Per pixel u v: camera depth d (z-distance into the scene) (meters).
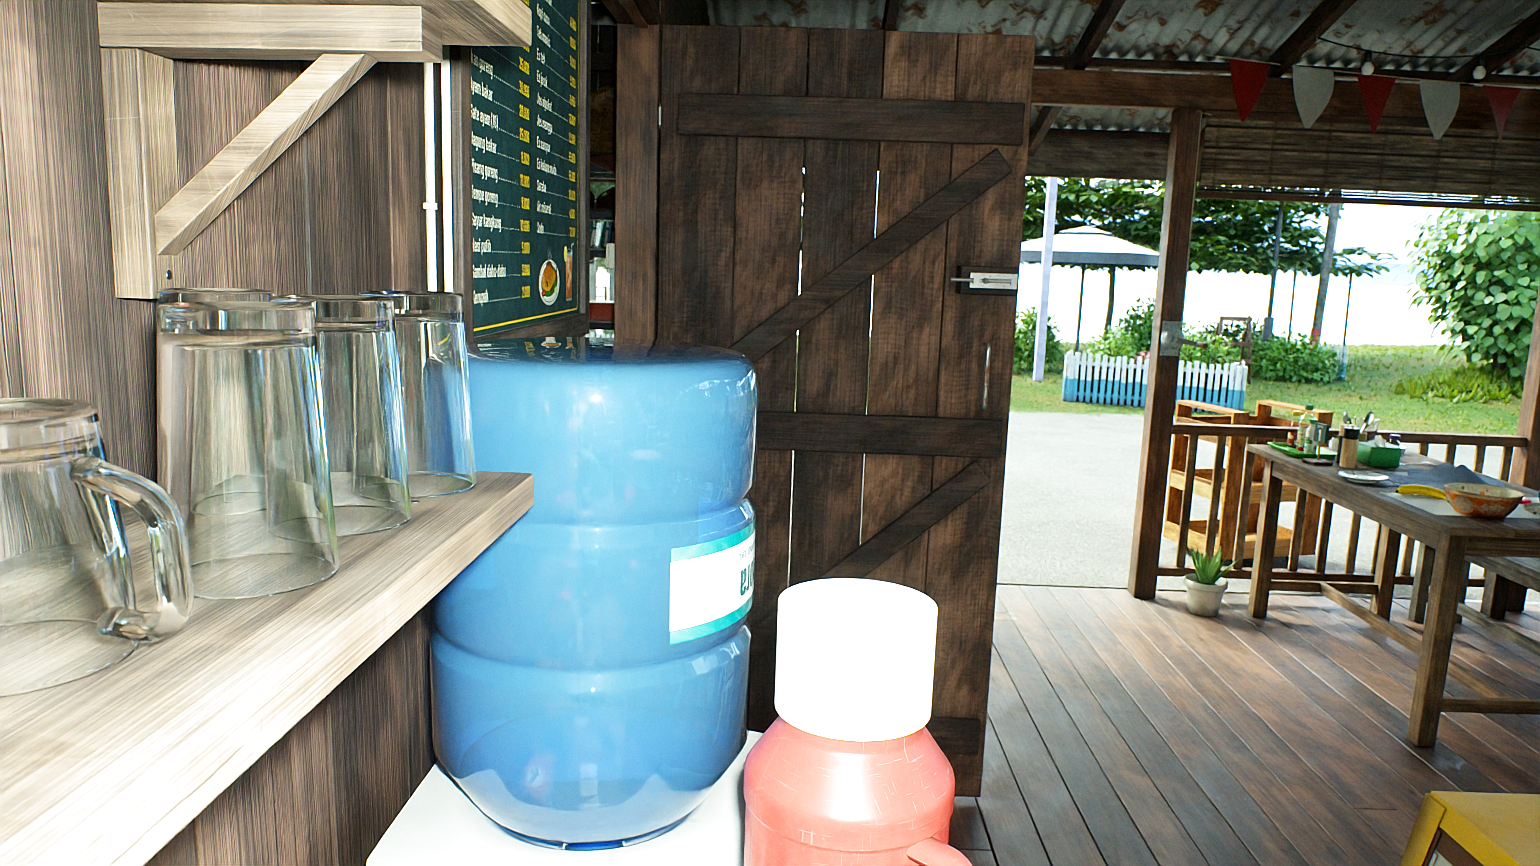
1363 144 4.387
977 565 2.747
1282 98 4.350
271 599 0.407
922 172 2.578
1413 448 9.301
